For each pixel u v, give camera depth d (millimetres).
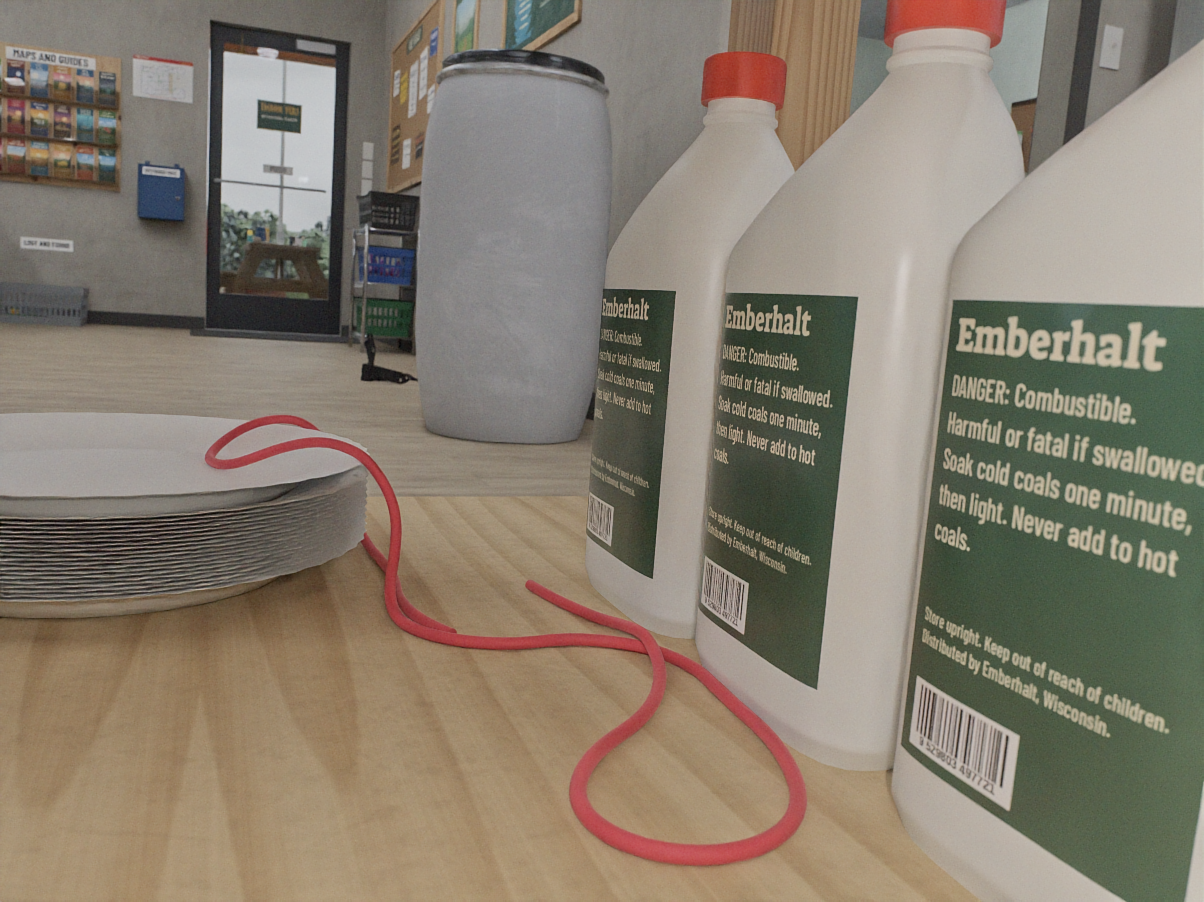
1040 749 218
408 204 6010
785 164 396
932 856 253
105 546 368
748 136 392
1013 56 7405
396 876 230
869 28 8225
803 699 306
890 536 287
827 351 295
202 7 6680
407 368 4847
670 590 406
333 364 4766
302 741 295
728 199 387
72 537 363
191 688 327
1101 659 204
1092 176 209
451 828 253
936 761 249
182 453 522
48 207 6538
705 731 322
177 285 6884
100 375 3526
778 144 398
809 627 303
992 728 231
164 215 6651
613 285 452
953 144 277
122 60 6561
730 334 352
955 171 278
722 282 388
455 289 2506
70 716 300
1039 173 225
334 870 231
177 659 351
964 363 243
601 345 467
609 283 457
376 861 236
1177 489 189
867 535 288
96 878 221
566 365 2571
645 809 269
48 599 351
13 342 4708
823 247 298
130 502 372
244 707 315
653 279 410
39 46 6385
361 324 5745
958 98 279
